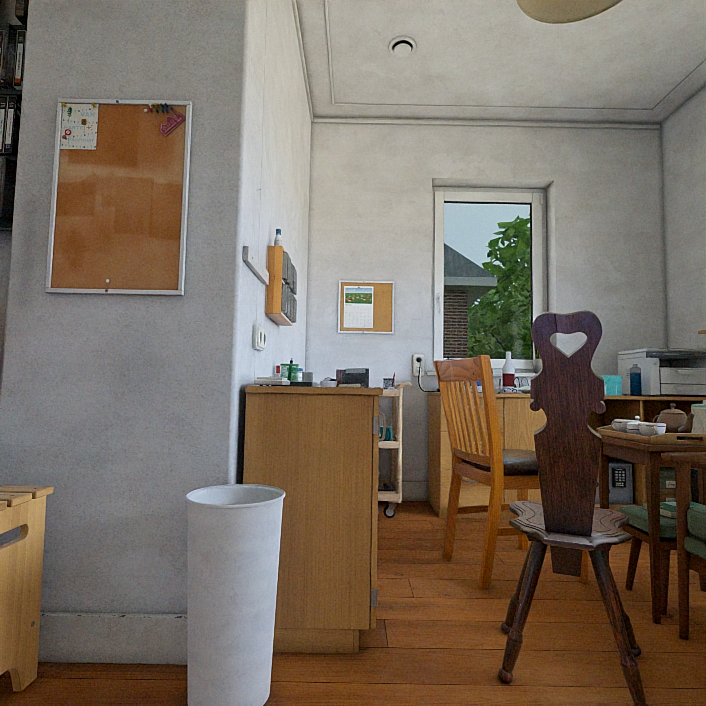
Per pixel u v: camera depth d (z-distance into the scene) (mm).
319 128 3529
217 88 1470
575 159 3518
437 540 2464
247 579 1127
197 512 1138
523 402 2898
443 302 3589
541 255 3597
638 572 2073
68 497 1377
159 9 1489
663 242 3474
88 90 1468
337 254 3459
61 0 1490
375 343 3412
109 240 1422
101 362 1406
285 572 1412
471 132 3531
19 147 1455
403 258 3458
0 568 1121
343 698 1197
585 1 1731
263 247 1796
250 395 1450
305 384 1478
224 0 1492
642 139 3531
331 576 1412
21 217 1438
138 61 1476
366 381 1651
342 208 3485
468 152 3519
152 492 1379
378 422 1445
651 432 1718
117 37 1481
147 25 1485
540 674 1313
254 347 1632
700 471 1982
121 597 1357
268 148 1861
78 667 1308
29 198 1442
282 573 1412
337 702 1181
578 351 1123
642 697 1150
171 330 1414
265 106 1786
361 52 2848
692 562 1513
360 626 1401
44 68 1473
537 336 1150
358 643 1402
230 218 1440
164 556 1366
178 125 1448
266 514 1160
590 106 3346
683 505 1539
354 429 1444
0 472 1382
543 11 1747
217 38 1482
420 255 3460
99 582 1360
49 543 1367
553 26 2619
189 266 1429
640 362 3024
